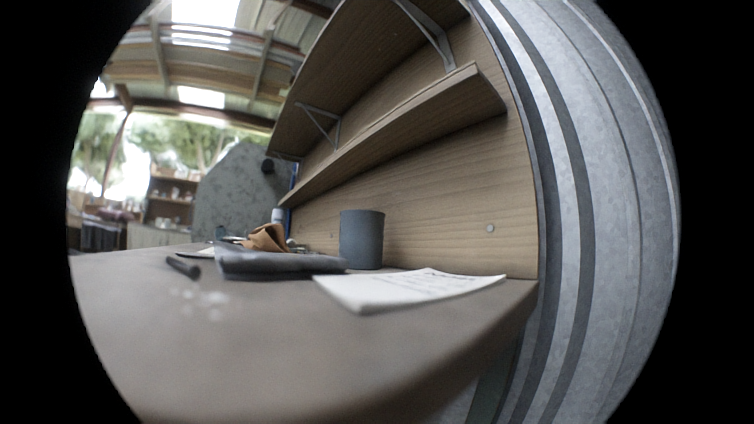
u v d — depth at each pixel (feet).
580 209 0.555
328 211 2.226
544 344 0.588
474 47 0.861
